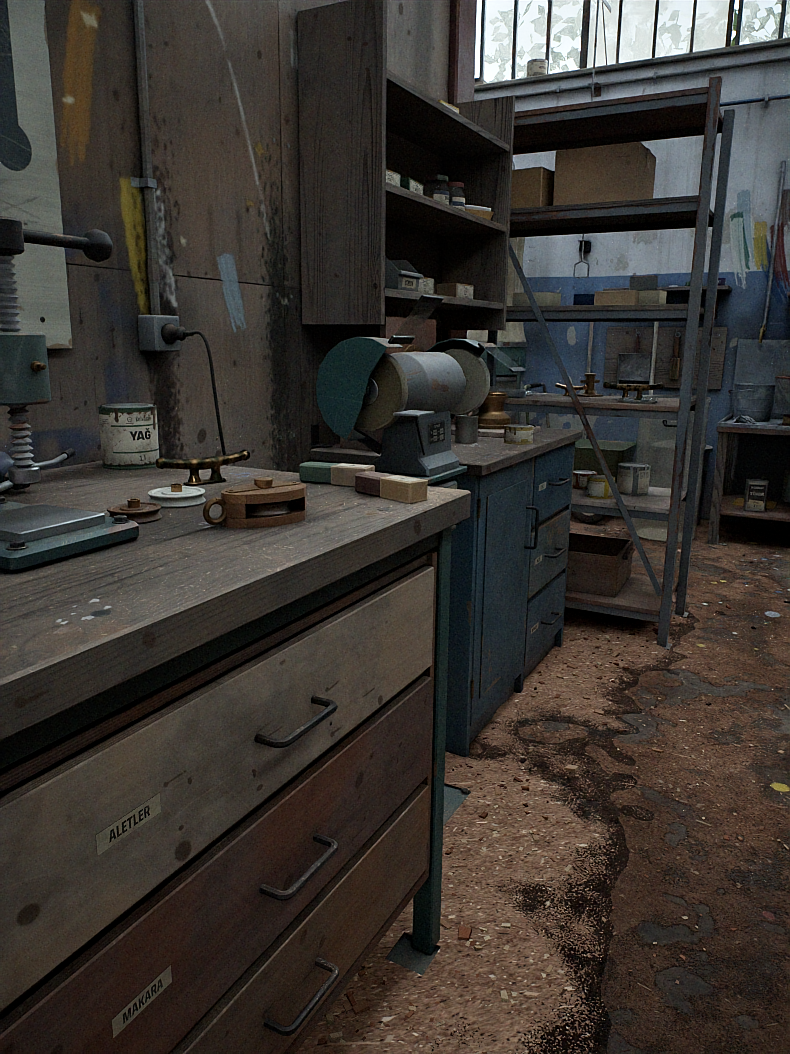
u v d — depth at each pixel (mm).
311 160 1984
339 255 1999
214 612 733
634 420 5141
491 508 2047
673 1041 1266
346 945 1119
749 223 4609
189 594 729
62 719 635
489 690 2216
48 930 641
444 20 2602
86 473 1372
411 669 1203
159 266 1636
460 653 2061
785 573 3865
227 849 843
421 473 1589
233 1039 896
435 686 1306
